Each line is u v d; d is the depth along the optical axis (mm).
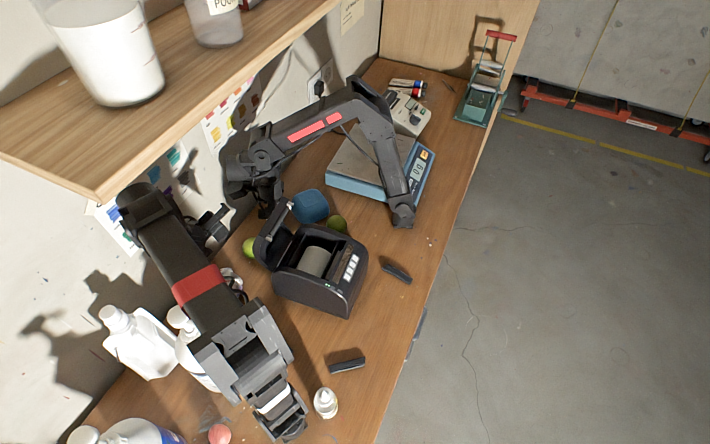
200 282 417
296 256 869
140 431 559
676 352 1737
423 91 1401
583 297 1912
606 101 3032
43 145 395
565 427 1534
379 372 796
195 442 707
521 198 2333
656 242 2142
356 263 834
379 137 757
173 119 426
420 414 1559
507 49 1389
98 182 362
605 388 1633
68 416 710
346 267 816
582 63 2696
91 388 743
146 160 401
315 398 686
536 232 2169
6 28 414
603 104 3003
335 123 743
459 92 1461
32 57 451
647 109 2979
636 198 2357
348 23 1266
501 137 2703
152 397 754
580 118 2874
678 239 2159
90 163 379
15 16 418
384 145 795
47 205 535
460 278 1970
